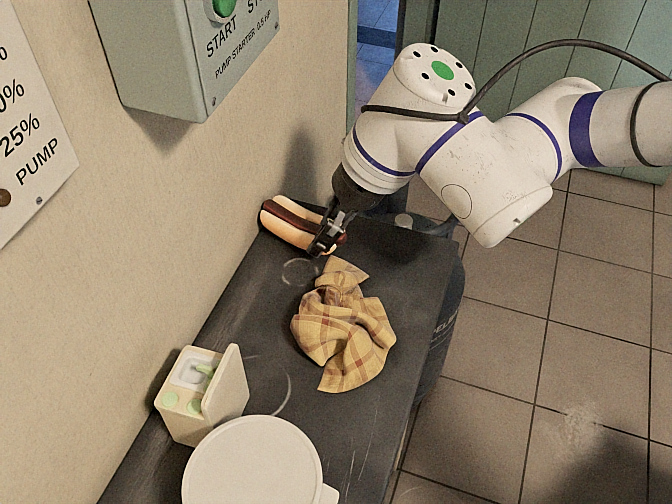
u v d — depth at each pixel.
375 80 2.660
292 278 0.898
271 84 0.856
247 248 0.934
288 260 0.920
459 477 1.524
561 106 0.690
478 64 2.108
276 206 0.929
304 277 0.899
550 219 2.111
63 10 0.447
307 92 1.010
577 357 1.751
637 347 1.773
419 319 0.850
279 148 0.953
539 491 1.502
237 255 0.902
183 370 0.694
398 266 0.913
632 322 1.830
